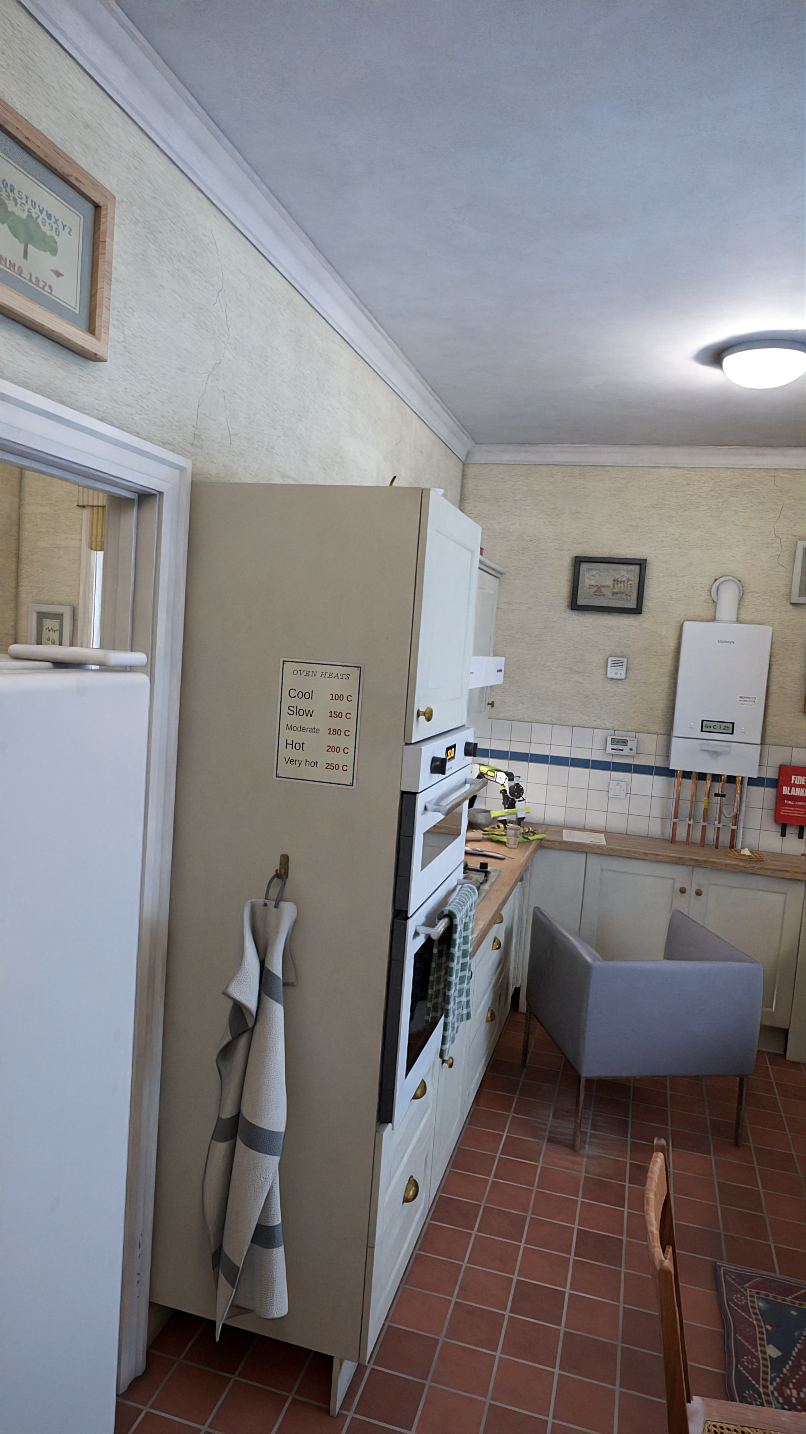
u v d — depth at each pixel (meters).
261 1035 1.962
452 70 1.663
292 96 1.780
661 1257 1.400
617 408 3.858
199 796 2.112
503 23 1.528
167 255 1.907
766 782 4.485
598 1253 2.760
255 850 2.081
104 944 0.754
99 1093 0.767
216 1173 1.994
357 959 2.029
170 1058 2.177
